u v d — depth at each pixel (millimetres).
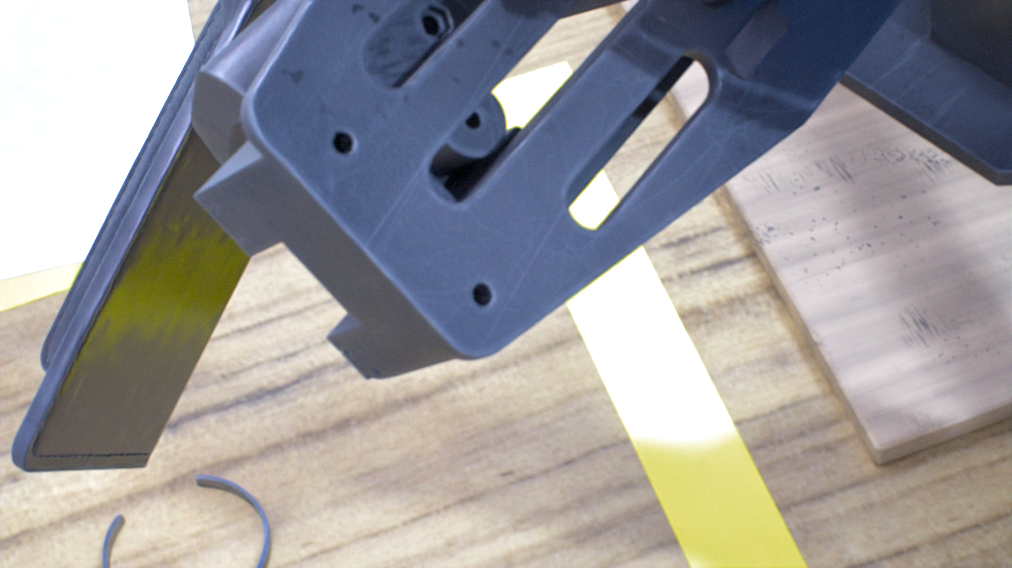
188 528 749
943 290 774
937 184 807
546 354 786
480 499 747
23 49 919
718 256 810
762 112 267
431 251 238
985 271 778
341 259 238
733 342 782
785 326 785
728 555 723
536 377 779
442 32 263
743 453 750
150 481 763
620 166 844
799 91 271
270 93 231
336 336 254
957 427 739
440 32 263
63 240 843
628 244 252
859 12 279
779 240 796
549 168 248
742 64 266
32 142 881
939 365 752
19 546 749
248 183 239
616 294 801
